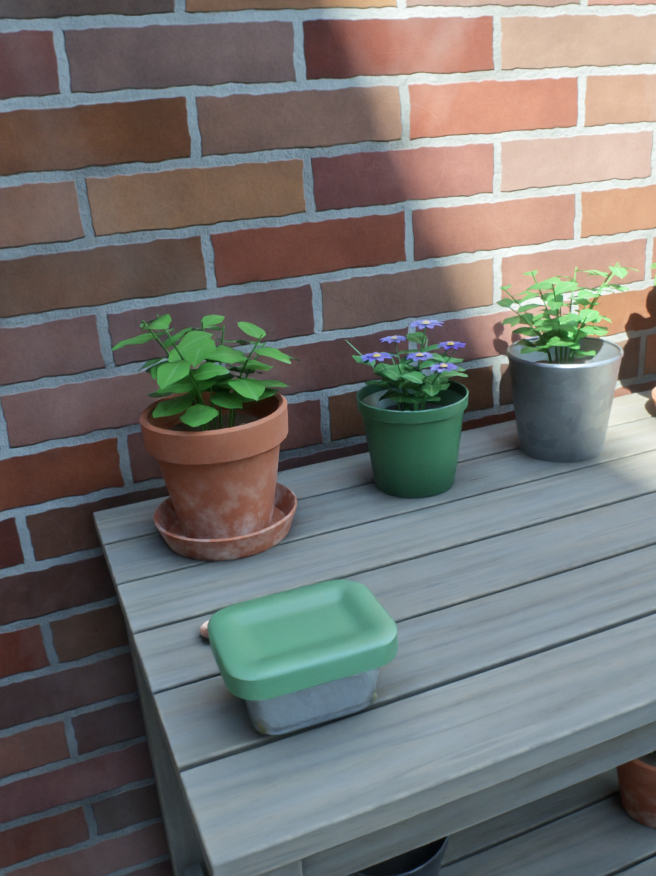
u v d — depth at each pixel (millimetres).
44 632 867
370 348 909
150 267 793
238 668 479
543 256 957
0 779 901
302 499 833
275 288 847
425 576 676
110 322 795
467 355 960
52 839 950
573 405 835
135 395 826
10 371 773
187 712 537
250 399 720
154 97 747
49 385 791
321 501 820
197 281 814
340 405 917
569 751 502
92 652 896
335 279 869
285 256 840
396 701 541
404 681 552
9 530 820
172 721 529
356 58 805
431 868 797
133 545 759
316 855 476
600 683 536
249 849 431
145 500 865
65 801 941
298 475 883
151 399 834
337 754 493
